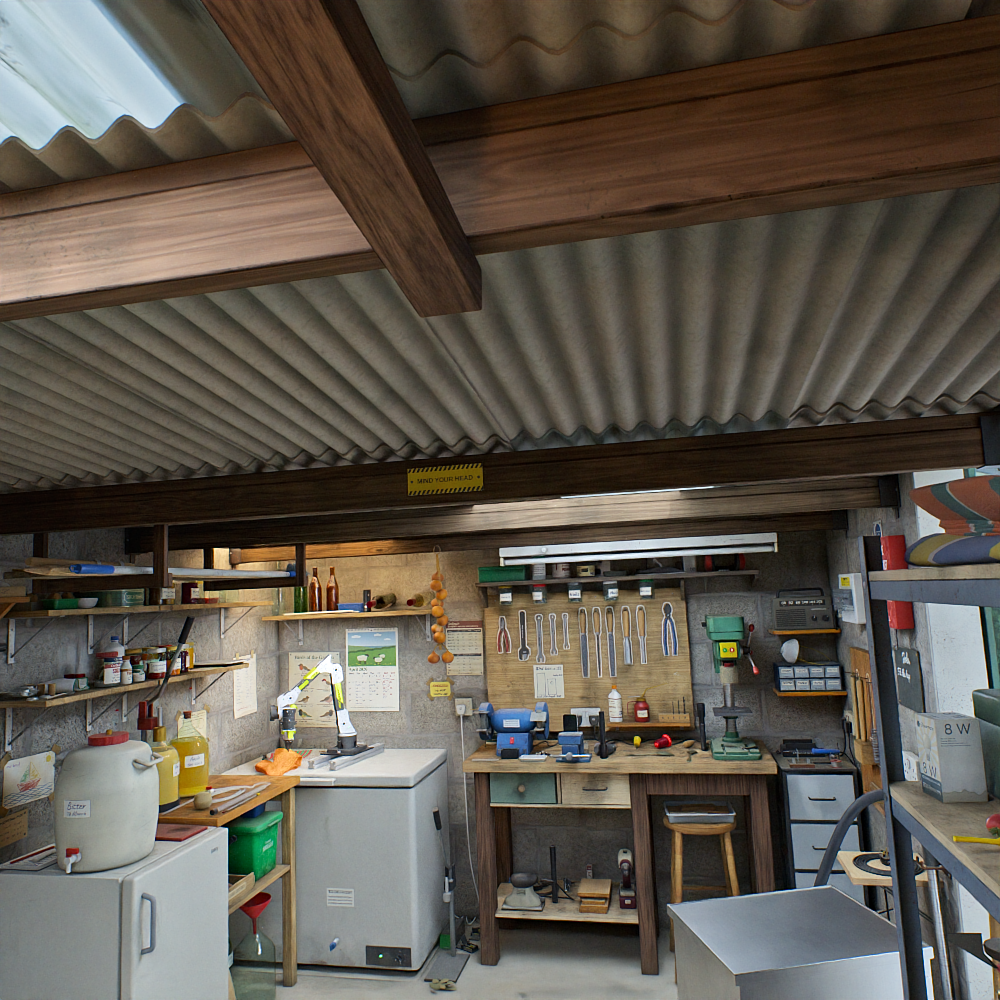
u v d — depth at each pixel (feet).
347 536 9.514
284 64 1.608
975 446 5.549
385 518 9.442
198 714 11.400
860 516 9.845
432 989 10.392
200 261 2.713
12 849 8.108
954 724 3.656
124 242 2.792
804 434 5.823
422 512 9.347
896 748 4.073
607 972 10.642
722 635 10.956
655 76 2.434
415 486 6.433
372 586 13.617
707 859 11.946
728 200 2.342
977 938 3.529
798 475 5.791
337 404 5.498
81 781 7.630
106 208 2.825
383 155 1.887
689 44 2.405
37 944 7.499
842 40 2.401
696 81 2.403
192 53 2.405
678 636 12.214
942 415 5.790
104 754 7.770
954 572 2.868
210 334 4.229
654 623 12.316
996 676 7.304
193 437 5.943
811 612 11.480
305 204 2.646
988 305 4.199
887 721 4.096
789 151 2.307
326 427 5.957
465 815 12.829
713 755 10.703
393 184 1.997
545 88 2.572
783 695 11.411
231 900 9.485
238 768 11.936
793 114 2.316
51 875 7.557
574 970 10.739
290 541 9.673
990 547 2.961
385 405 5.368
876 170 2.246
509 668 12.742
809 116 2.305
